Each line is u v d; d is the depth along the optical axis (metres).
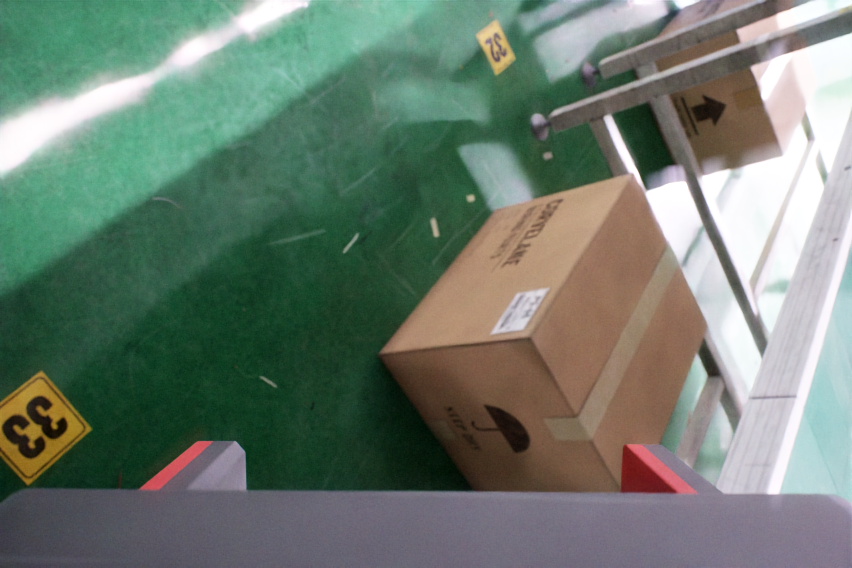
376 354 1.290
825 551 0.070
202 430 1.045
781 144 2.016
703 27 1.685
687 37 1.717
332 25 1.318
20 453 0.877
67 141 0.964
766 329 2.109
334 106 1.296
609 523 0.075
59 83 0.966
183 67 1.098
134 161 1.025
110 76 1.016
